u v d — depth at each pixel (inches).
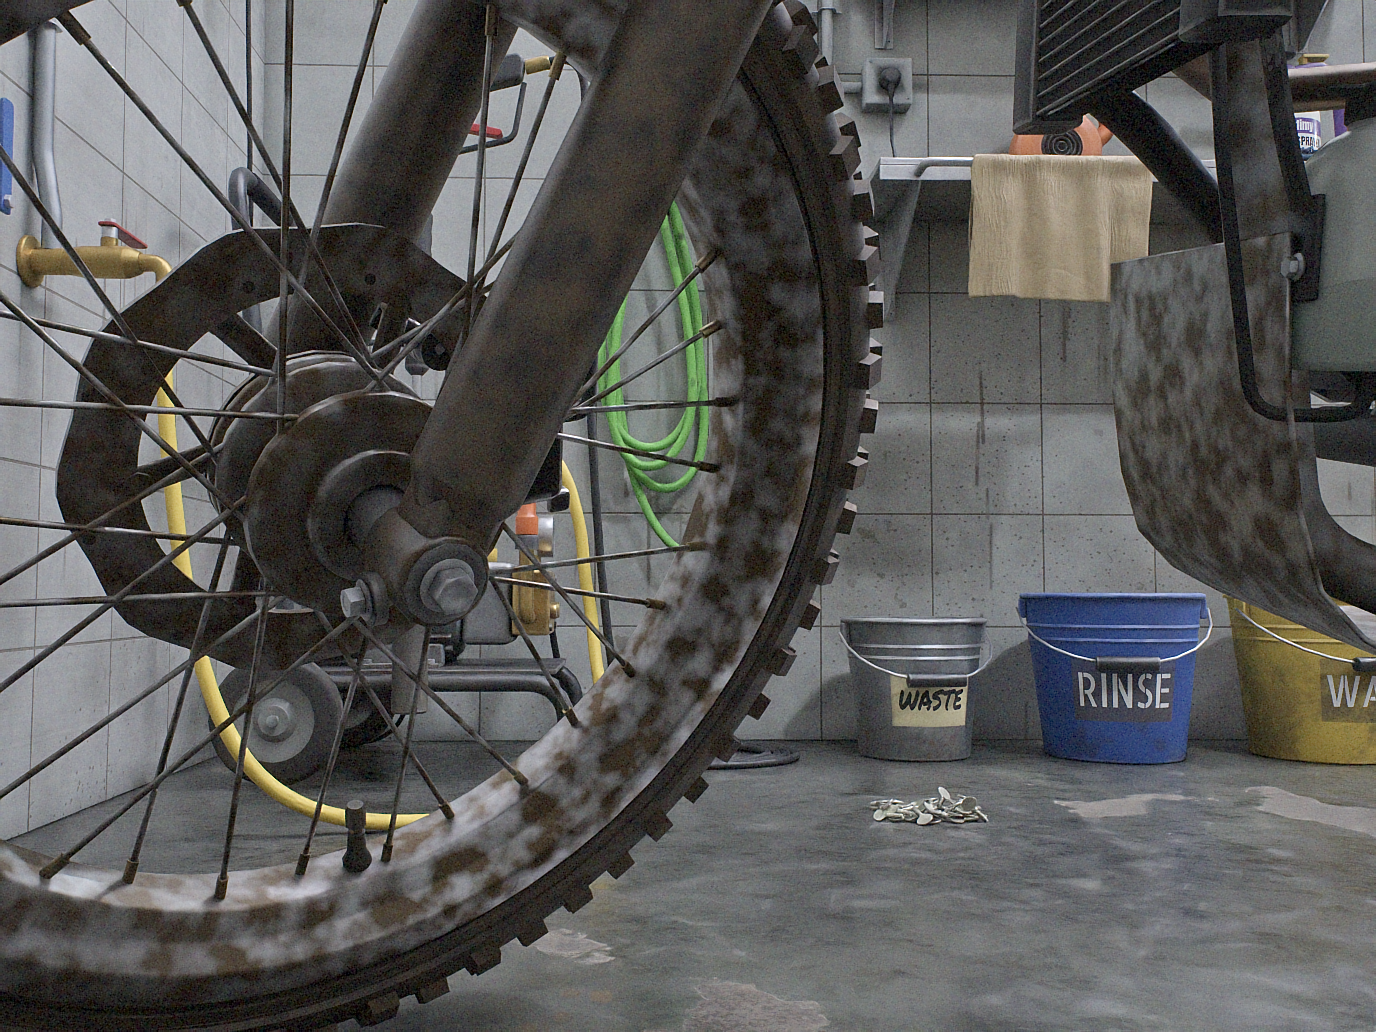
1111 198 74.24
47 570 54.98
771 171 25.62
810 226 27.10
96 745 60.10
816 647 86.16
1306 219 21.24
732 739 31.51
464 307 23.64
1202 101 89.40
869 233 29.01
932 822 55.03
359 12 87.70
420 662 26.07
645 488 86.41
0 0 17.71
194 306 23.04
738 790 64.35
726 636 30.24
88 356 22.35
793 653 31.97
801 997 31.74
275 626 26.44
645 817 31.07
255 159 85.16
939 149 88.54
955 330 87.81
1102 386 87.93
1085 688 75.12
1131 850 49.87
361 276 24.61
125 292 63.34
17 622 52.34
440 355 27.06
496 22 22.43
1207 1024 29.98
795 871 45.88
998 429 87.50
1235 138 24.56
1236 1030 29.59
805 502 30.29
